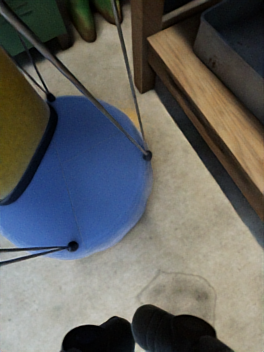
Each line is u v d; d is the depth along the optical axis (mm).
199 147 704
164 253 616
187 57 510
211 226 632
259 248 609
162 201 659
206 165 686
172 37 530
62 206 485
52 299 594
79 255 486
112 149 520
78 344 87
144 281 597
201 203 652
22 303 594
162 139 718
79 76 805
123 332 102
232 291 581
